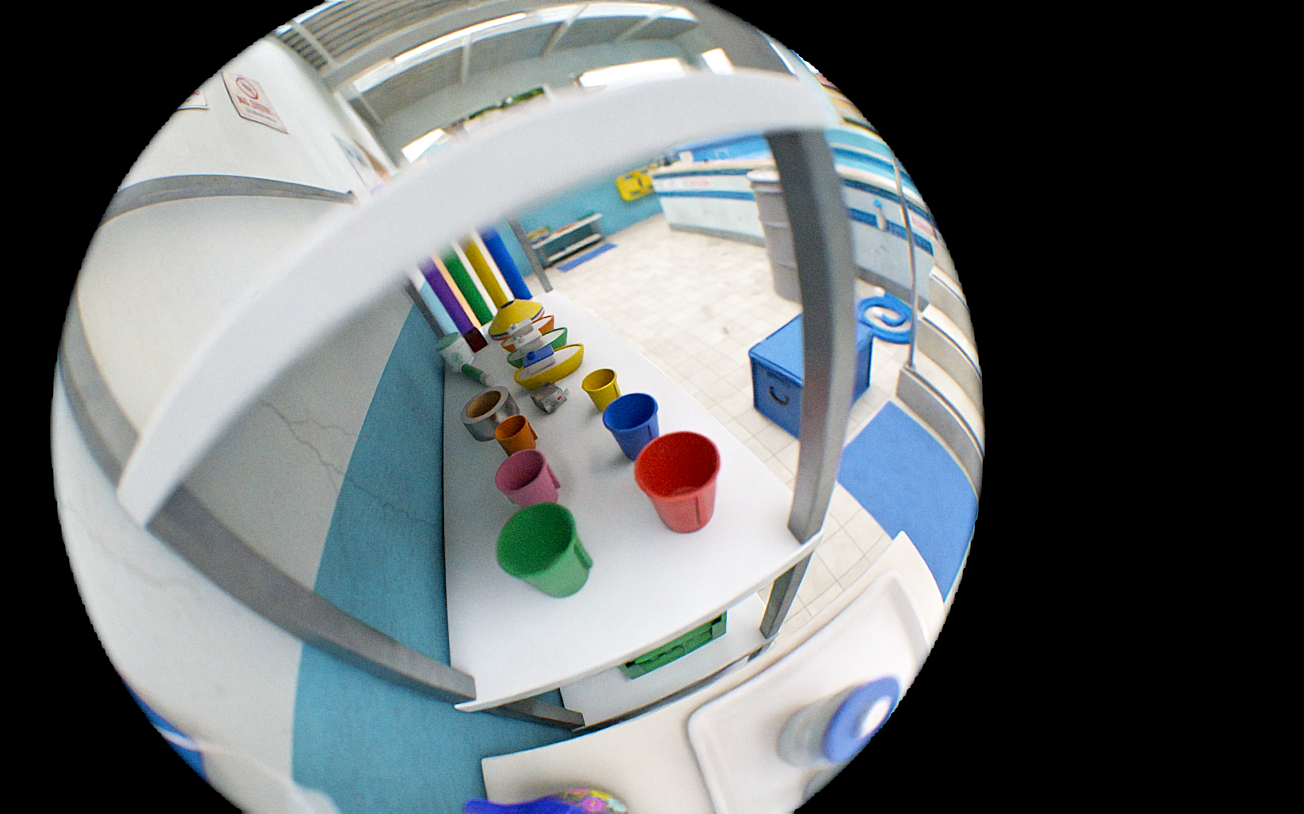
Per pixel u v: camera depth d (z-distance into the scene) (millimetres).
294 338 100
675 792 184
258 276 366
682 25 2214
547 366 703
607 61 3381
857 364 1049
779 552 280
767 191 1455
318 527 308
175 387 96
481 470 620
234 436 251
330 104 1425
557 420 620
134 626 88
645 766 221
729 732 206
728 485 367
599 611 340
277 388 337
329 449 386
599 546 400
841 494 966
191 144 221
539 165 86
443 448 742
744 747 186
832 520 931
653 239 4020
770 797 119
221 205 307
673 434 358
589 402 613
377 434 517
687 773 195
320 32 936
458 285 1283
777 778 135
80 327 73
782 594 353
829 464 204
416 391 775
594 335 787
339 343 526
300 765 134
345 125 1592
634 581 346
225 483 222
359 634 236
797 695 193
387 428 558
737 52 66
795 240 133
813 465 213
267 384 107
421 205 87
